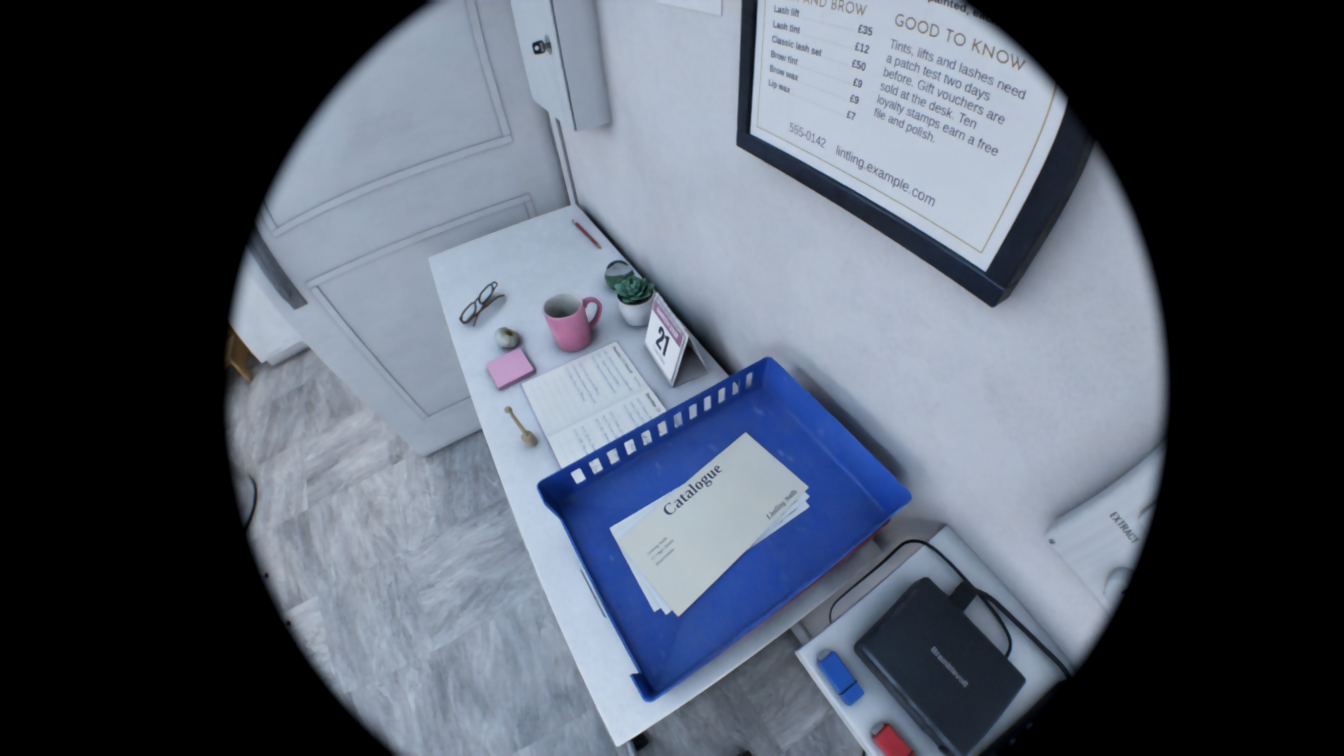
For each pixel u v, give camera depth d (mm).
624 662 514
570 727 1140
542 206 1268
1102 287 236
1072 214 234
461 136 1003
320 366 2043
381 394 1382
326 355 1171
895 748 335
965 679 349
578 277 988
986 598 413
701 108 524
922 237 320
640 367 814
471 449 1730
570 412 749
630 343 853
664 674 396
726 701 1185
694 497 507
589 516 498
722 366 859
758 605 435
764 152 431
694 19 447
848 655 397
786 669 1235
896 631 380
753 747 1106
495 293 961
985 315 327
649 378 797
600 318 900
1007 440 358
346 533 1495
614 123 772
